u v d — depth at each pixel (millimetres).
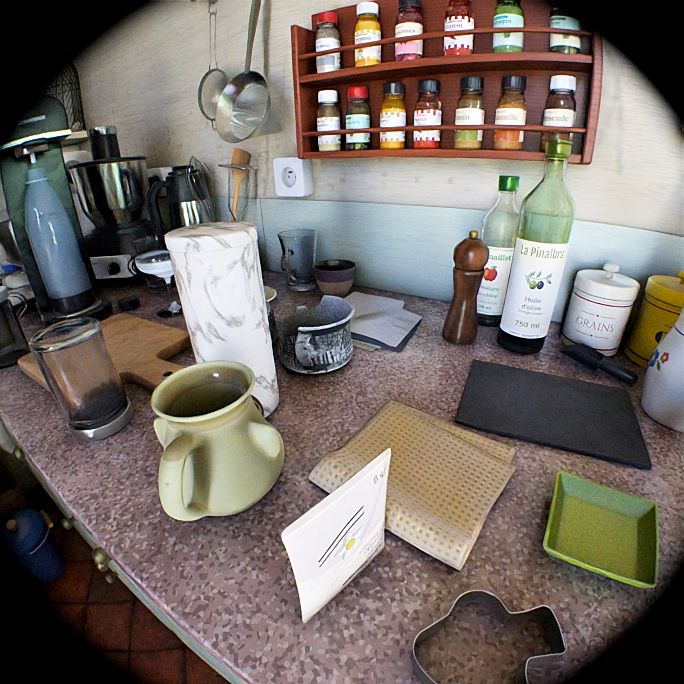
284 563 248
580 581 223
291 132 718
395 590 229
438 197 626
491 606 211
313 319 529
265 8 616
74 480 310
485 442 347
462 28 442
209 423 240
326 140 626
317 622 211
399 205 664
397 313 617
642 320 463
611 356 498
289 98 685
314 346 443
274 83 685
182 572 239
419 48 494
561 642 176
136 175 780
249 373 278
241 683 491
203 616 212
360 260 761
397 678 181
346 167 691
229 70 722
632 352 485
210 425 242
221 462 252
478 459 325
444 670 183
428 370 476
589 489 278
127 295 775
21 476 1229
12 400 420
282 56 649
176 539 263
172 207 818
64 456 337
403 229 681
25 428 372
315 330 426
